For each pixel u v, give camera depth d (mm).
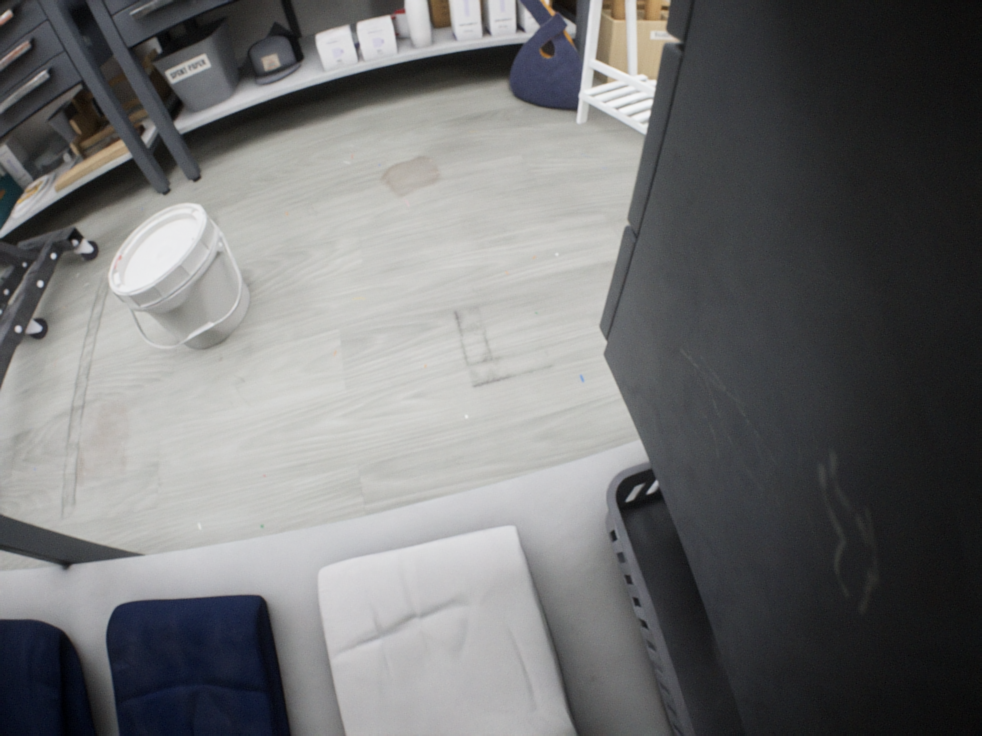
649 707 364
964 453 70
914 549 87
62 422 798
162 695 334
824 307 114
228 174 1227
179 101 1308
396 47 1136
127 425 786
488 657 370
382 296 906
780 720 159
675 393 237
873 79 68
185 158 1141
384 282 925
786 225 121
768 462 162
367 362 828
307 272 959
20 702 255
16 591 414
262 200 1124
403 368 817
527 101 1273
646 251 226
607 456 510
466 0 1060
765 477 165
